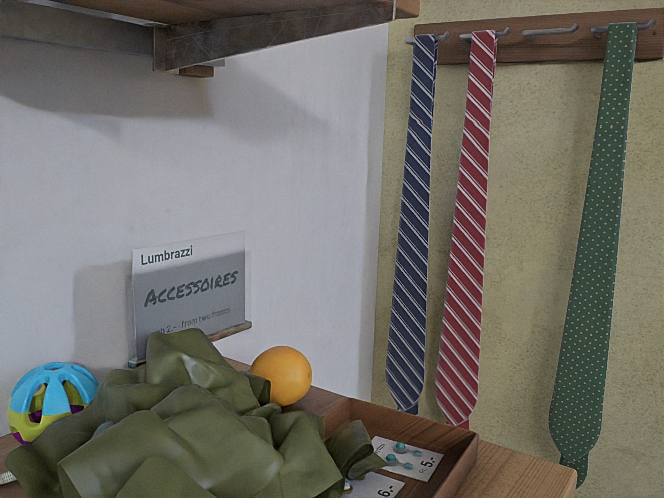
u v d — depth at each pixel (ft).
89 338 2.060
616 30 2.579
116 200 2.078
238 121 2.537
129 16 1.831
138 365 1.754
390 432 1.894
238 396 1.638
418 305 3.353
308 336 3.210
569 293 3.100
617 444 3.063
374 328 3.838
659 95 2.730
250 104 2.585
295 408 2.079
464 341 3.222
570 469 1.733
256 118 2.630
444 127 3.368
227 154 2.509
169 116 2.224
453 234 3.171
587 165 2.959
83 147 1.942
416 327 3.381
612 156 2.667
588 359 2.856
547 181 3.084
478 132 3.011
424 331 3.355
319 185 3.106
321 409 2.078
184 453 1.179
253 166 2.657
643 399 2.960
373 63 3.390
